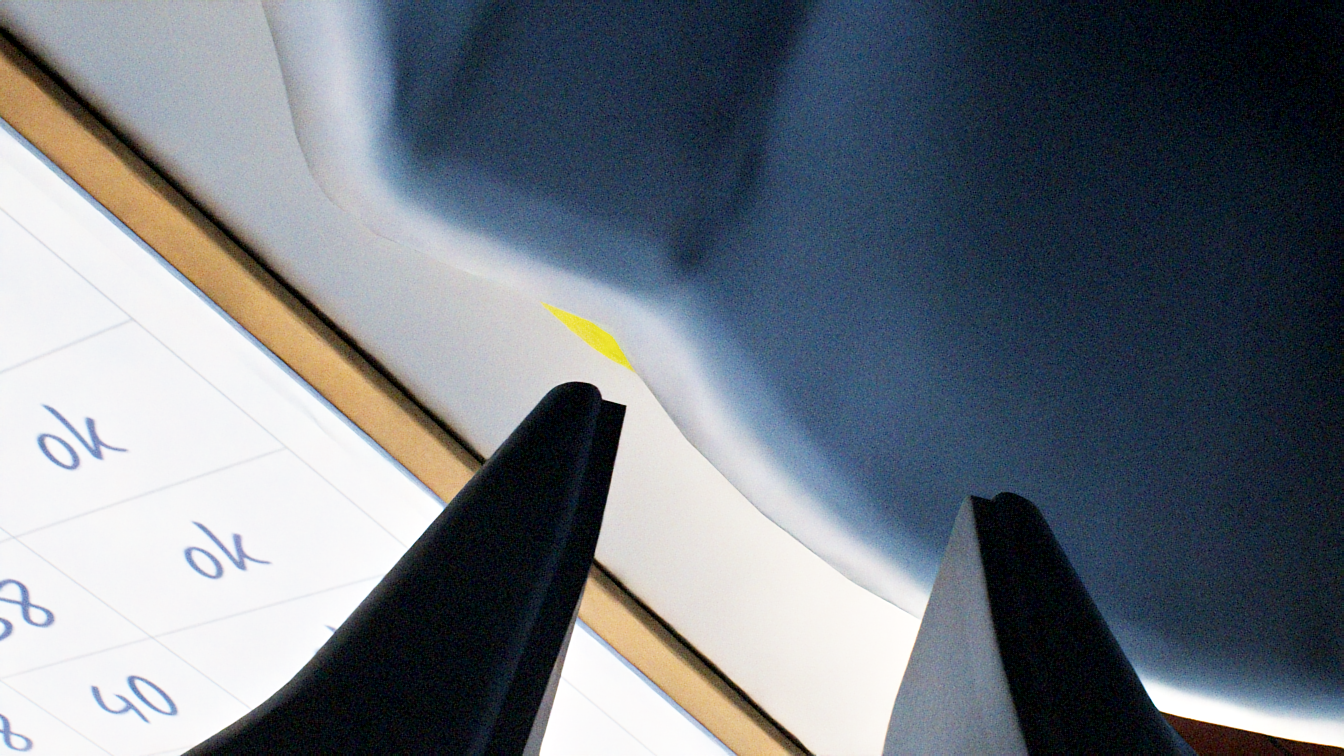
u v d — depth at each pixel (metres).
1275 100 0.177
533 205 0.130
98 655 0.378
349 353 0.301
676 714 0.358
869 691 0.348
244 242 0.289
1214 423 0.162
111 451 0.324
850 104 0.151
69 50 0.266
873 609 0.329
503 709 0.060
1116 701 0.069
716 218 0.135
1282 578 0.155
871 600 0.327
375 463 0.316
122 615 0.365
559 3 0.138
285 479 0.321
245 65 0.262
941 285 0.156
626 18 0.139
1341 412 0.162
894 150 0.155
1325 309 0.167
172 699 0.386
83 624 0.370
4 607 0.371
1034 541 0.079
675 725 0.361
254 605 0.353
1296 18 0.181
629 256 0.131
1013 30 0.169
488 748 0.058
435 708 0.058
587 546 0.071
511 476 0.073
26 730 0.408
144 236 0.287
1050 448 0.157
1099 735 0.067
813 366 0.145
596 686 0.352
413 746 0.056
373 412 0.308
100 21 0.260
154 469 0.326
